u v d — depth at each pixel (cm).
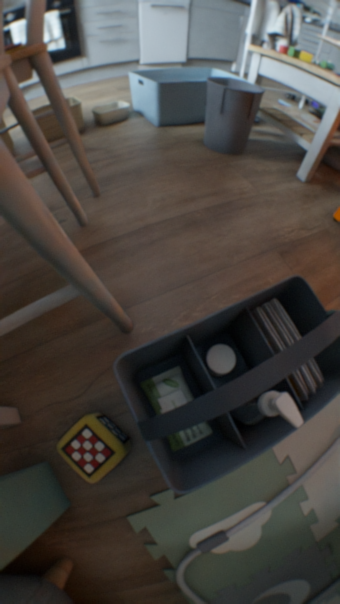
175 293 49.5
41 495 25.8
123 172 67.1
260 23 56.6
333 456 33.8
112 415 39.2
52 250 18.1
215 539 26.8
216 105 56.9
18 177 11.8
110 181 65.1
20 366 42.1
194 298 49.1
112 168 68.2
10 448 34.8
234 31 111.1
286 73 46.5
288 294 39.3
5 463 33.3
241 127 62.0
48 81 27.9
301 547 25.1
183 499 32.0
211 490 32.7
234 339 44.1
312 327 36.1
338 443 33.5
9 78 18.9
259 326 37.4
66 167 69.6
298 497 30.8
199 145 75.7
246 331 38.0
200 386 38.9
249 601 19.0
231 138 66.5
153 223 57.5
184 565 24.2
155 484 34.0
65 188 44.4
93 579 23.1
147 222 57.7
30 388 40.4
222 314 33.1
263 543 26.8
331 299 49.7
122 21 86.8
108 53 111.7
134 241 55.0
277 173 70.3
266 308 36.9
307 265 53.6
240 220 58.9
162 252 53.8
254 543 27.0
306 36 97.8
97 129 82.7
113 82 125.5
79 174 67.3
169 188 63.6
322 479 31.9
